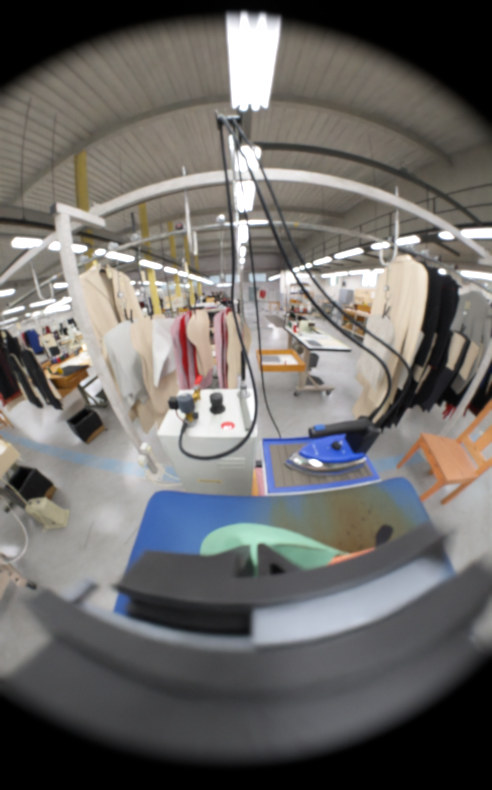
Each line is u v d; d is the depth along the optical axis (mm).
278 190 4974
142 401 1313
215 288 20254
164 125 1480
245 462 523
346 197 4462
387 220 3602
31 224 1245
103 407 2319
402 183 2087
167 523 329
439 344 677
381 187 2959
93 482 1262
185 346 1021
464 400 739
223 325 967
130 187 3795
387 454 1269
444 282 532
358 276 6560
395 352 265
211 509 358
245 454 499
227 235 11619
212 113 1297
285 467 446
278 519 326
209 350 1256
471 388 670
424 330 698
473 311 630
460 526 476
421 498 722
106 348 932
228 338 1004
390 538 225
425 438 851
